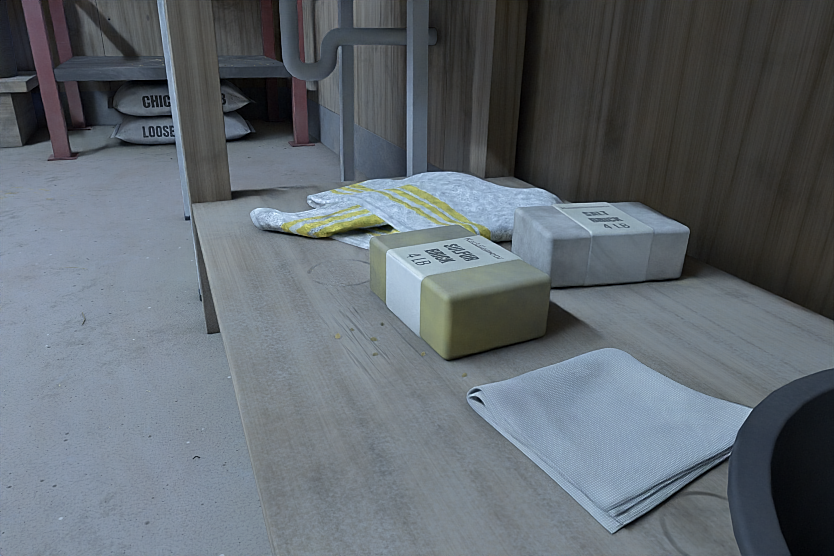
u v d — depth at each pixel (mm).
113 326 1013
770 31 633
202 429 767
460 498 360
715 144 714
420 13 1081
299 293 621
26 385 850
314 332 545
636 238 632
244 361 498
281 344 524
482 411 434
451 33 1300
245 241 760
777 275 661
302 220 774
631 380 465
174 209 1620
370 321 566
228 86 2409
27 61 2602
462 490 366
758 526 212
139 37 2721
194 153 883
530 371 491
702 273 687
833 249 601
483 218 785
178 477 687
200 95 858
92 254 1311
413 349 520
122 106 2264
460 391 463
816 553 289
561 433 408
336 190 914
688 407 430
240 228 805
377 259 593
